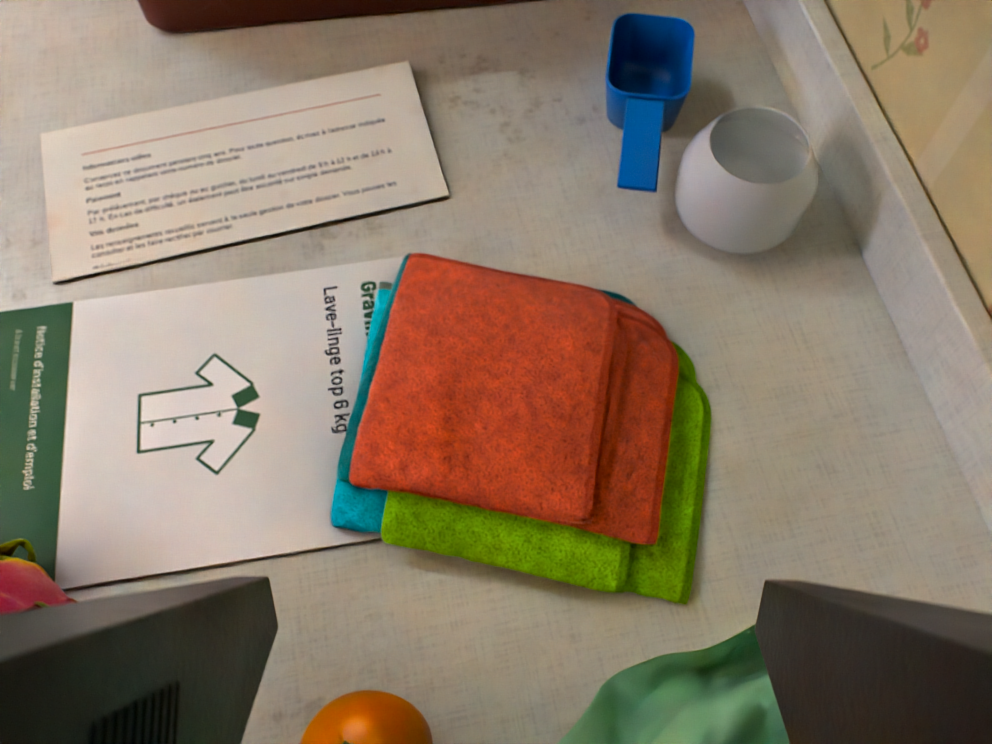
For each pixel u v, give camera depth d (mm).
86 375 424
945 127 394
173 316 439
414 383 386
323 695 360
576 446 373
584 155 488
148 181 474
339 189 474
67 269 452
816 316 441
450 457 369
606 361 392
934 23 389
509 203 474
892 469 404
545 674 364
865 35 444
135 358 428
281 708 358
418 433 373
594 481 367
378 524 381
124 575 380
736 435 412
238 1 514
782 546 388
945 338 396
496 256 458
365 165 481
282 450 406
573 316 404
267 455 405
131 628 86
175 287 450
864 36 445
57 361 428
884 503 396
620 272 453
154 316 439
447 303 406
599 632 371
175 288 446
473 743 352
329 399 418
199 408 416
